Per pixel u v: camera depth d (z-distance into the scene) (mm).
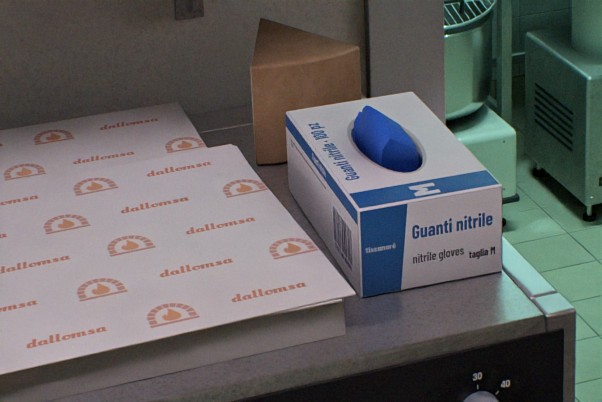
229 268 1293
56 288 1277
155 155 1537
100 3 1676
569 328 1287
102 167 1518
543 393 1296
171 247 1331
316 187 1404
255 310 1230
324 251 1392
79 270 1303
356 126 1426
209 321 1219
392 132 1359
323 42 1571
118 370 1210
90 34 1683
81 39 1681
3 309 1251
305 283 1265
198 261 1307
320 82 1541
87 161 1532
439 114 1824
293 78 1530
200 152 1502
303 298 1243
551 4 6228
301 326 1249
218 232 1352
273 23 1627
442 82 1812
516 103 6309
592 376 4532
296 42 1574
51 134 1595
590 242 5256
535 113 5593
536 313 1279
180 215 1384
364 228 1294
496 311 1285
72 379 1200
